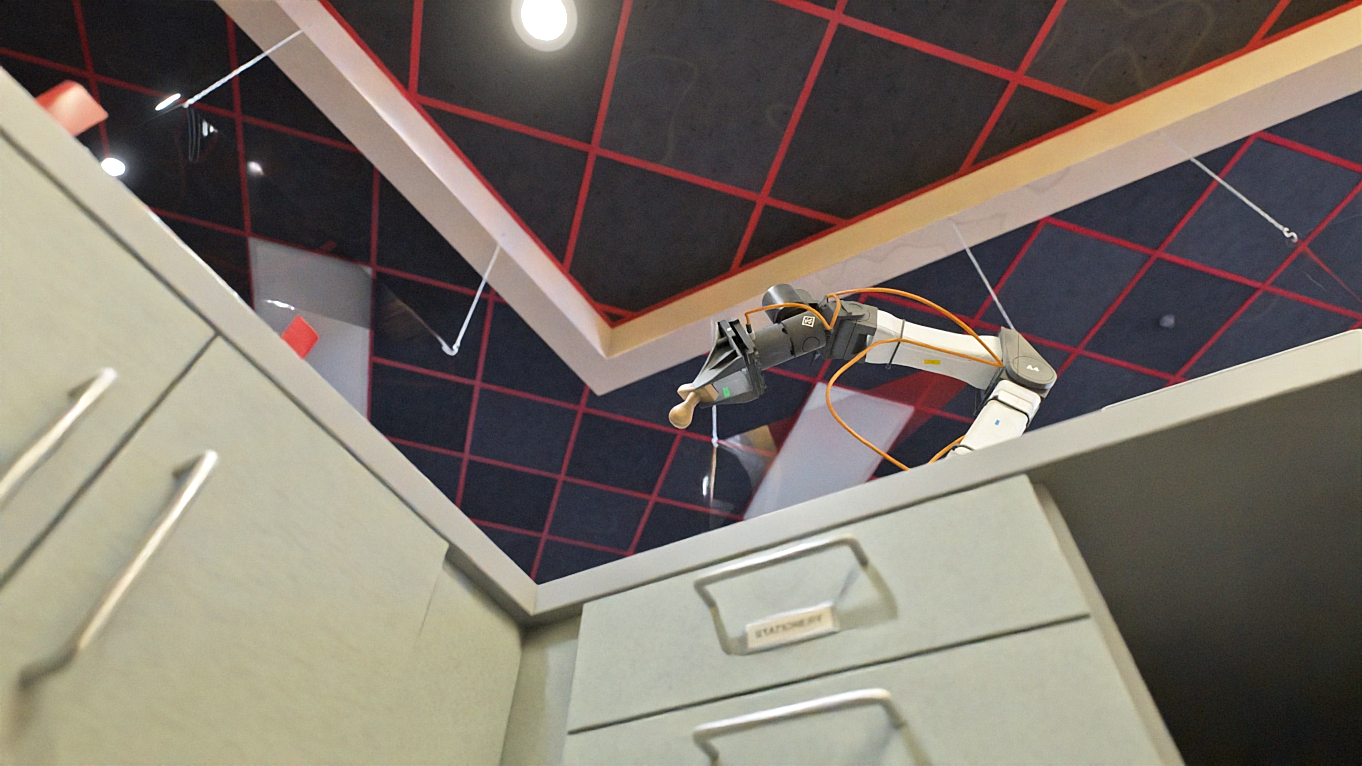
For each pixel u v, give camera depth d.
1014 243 3.536
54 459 0.412
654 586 0.707
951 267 3.633
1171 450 0.580
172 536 0.457
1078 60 2.262
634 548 5.139
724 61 2.304
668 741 0.584
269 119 3.291
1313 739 0.862
